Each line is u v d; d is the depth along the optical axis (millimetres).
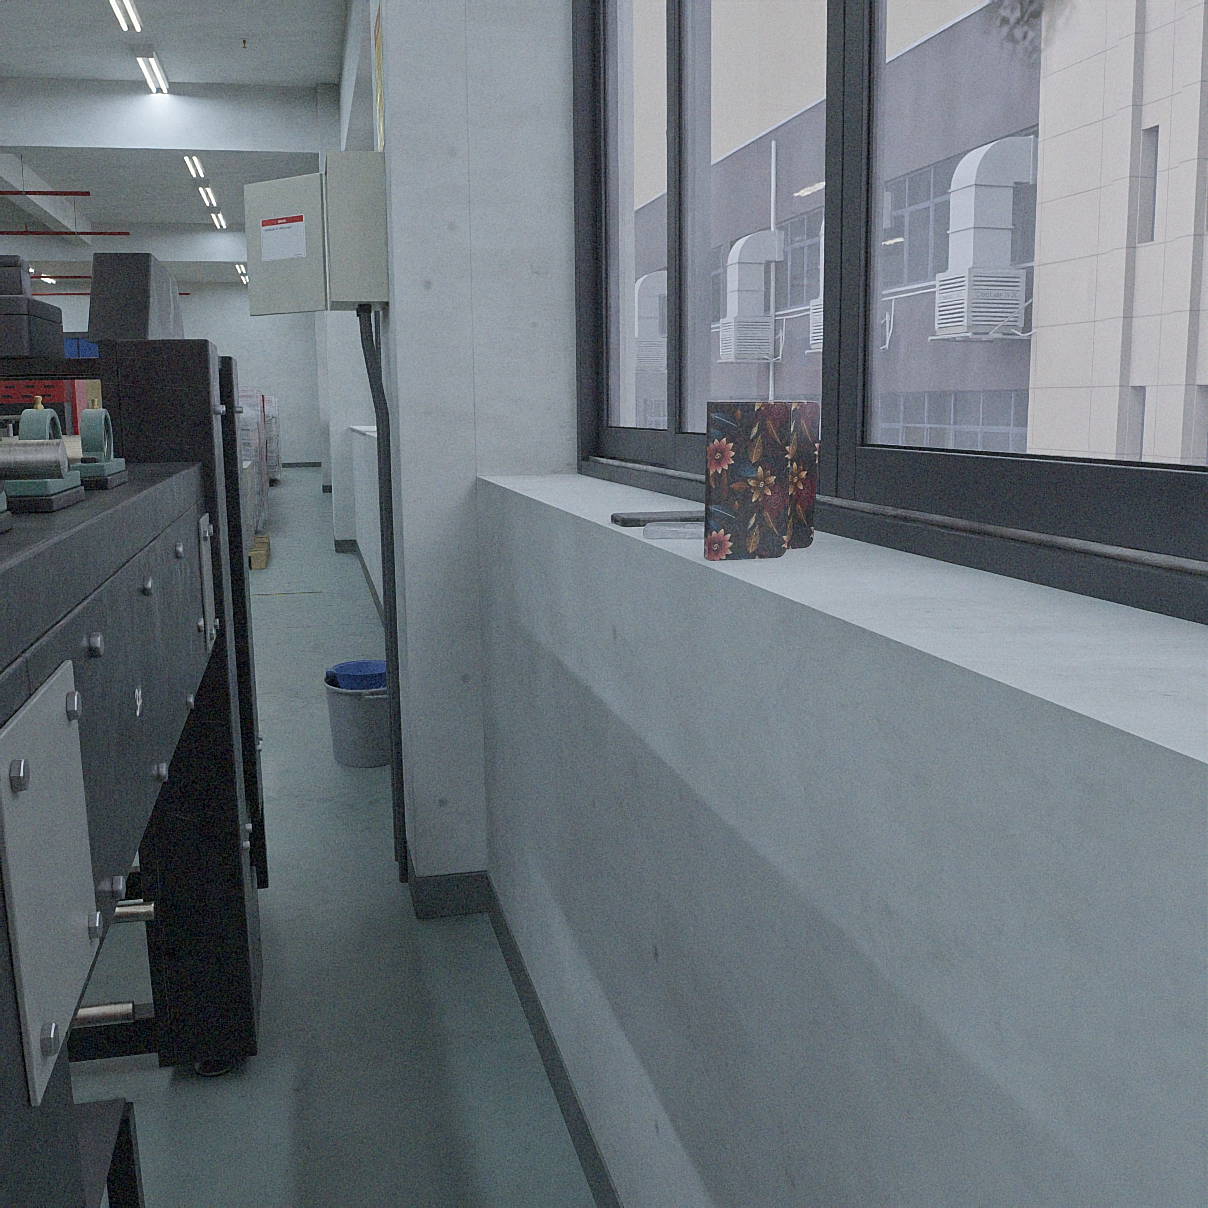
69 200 13698
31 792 633
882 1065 793
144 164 11810
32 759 639
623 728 1433
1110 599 882
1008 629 780
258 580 8078
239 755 2043
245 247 15845
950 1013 701
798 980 931
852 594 929
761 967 1011
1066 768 580
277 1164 1807
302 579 8104
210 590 1817
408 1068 2079
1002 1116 649
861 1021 822
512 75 2443
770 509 1140
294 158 9380
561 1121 1919
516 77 2446
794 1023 944
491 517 2384
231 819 1948
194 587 1624
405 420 2508
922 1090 739
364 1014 2268
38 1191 606
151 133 8859
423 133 2420
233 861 1960
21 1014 594
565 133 2490
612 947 1547
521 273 2516
